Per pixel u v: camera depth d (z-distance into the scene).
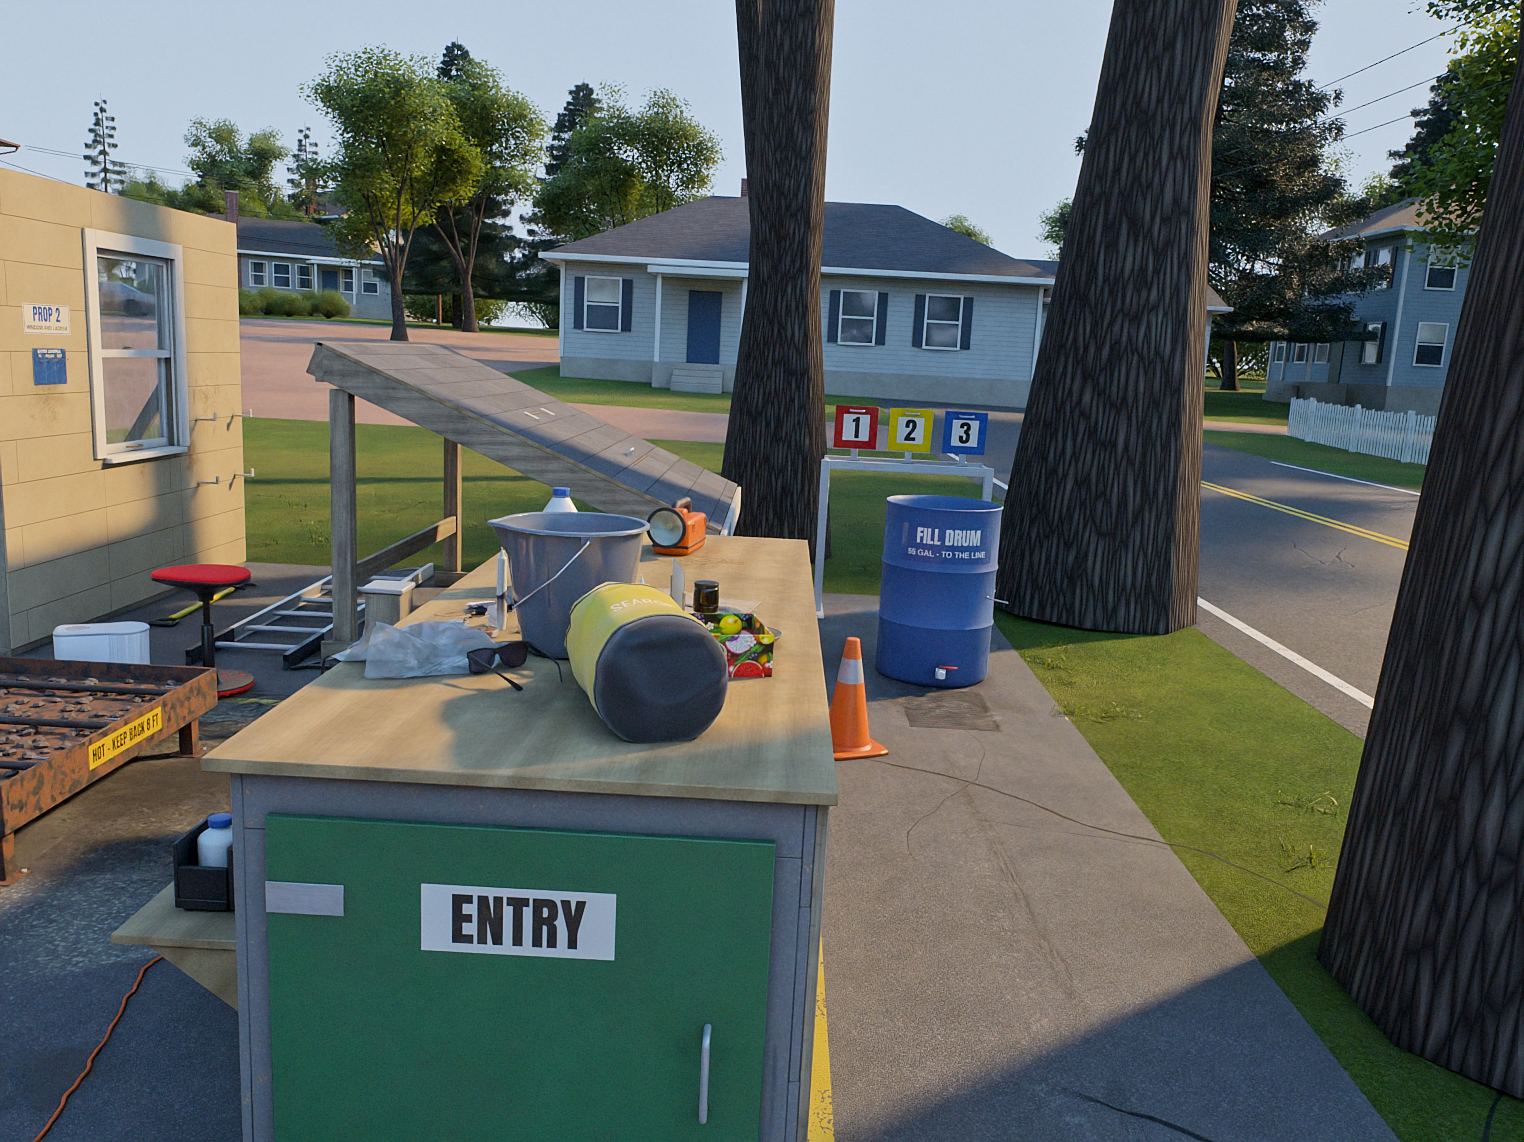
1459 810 2.740
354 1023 1.851
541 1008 1.842
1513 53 22.639
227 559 7.547
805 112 8.323
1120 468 7.080
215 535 7.367
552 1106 1.873
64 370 5.724
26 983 2.797
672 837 1.792
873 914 3.372
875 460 7.385
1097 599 7.151
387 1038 1.855
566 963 1.827
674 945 1.819
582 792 1.796
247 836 1.817
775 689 2.286
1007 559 7.585
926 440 7.138
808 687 2.312
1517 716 2.652
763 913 1.807
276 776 1.799
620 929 1.815
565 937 1.818
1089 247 7.143
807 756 1.912
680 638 1.914
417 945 1.825
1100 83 7.245
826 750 1.946
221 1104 2.399
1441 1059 2.756
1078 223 7.184
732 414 9.124
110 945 2.987
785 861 1.812
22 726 3.819
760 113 8.472
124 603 6.372
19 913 3.123
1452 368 2.980
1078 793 4.425
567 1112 1.874
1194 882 3.698
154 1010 2.715
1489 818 2.690
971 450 7.150
